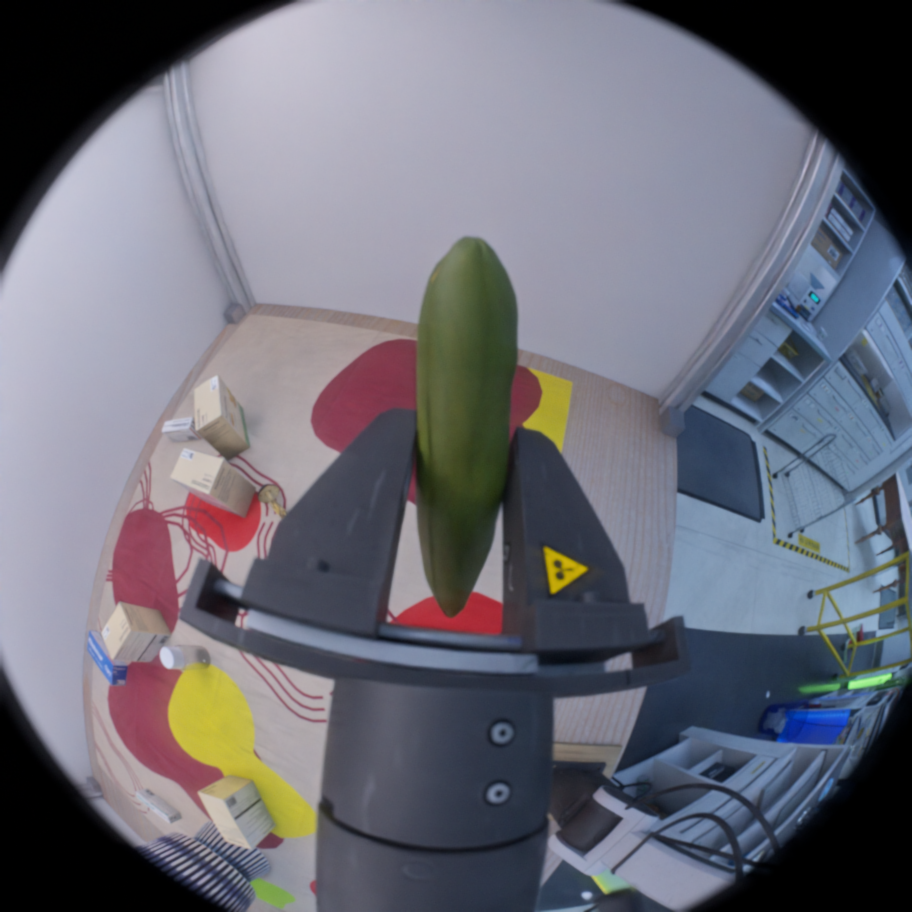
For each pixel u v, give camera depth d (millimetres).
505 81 165
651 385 539
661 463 501
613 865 93
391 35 97
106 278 232
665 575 421
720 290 314
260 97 163
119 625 242
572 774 268
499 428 111
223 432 416
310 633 69
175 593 367
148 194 209
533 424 517
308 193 366
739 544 1364
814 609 1136
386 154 296
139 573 367
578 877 536
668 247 305
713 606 1226
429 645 78
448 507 121
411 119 239
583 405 540
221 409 395
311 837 213
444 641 78
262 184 341
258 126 221
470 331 91
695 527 1405
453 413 104
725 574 1295
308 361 559
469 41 109
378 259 484
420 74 167
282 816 226
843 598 1120
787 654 1037
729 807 268
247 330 602
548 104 185
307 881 144
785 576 1266
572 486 113
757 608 1199
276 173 322
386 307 586
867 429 927
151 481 442
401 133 261
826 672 872
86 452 312
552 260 403
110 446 375
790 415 1391
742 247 236
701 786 101
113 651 221
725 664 1083
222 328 606
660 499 473
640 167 221
